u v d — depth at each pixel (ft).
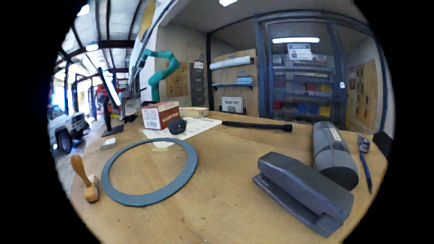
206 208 0.316
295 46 3.202
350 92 4.237
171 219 0.243
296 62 7.995
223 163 0.612
